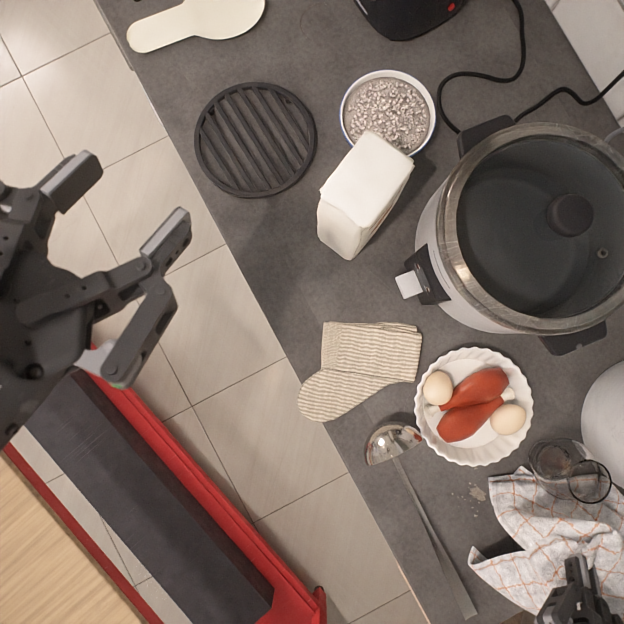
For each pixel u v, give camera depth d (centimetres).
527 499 60.6
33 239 25.0
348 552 152.9
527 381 66.3
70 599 77.7
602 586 50.5
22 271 23.6
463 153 54.5
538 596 55.2
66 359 22.5
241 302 158.1
